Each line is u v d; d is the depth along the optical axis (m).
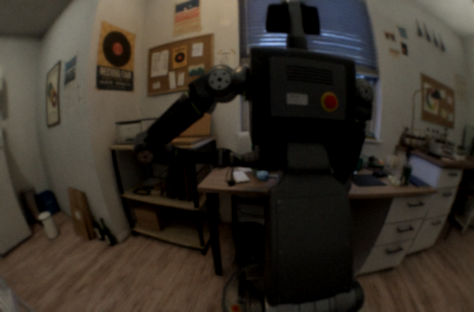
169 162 0.540
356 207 1.011
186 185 1.126
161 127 0.442
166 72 1.344
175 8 1.152
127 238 1.300
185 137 1.354
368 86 0.365
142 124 1.068
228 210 1.618
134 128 1.092
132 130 1.100
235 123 1.374
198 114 0.445
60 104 0.974
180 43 1.249
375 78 1.067
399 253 0.675
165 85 1.387
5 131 0.700
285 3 0.323
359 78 0.375
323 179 0.357
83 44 0.765
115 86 1.132
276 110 0.353
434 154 0.625
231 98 0.452
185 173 1.098
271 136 0.371
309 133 0.399
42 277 0.508
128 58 1.200
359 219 0.940
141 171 1.592
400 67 0.885
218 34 1.182
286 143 0.388
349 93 0.329
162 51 1.297
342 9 0.901
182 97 0.429
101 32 0.810
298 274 0.278
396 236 0.655
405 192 0.566
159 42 1.286
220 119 1.389
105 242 1.182
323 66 0.316
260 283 0.608
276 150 0.389
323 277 0.269
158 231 1.327
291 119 0.357
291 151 0.378
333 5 0.919
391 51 0.866
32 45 0.746
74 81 0.865
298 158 0.370
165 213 1.429
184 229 1.384
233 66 1.240
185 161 0.562
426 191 0.525
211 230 0.890
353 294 0.237
